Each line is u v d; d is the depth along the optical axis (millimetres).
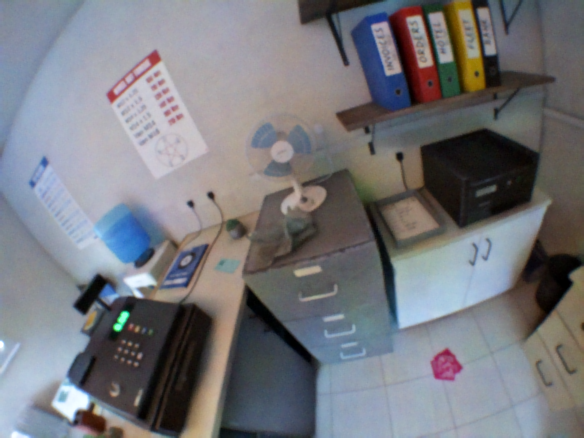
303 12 566
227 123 972
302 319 870
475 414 647
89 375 374
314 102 909
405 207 1025
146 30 693
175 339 537
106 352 446
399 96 617
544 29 489
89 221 1371
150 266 1154
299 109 930
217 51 781
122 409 327
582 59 375
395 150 1012
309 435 841
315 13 614
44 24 459
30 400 871
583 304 365
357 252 637
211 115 949
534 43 570
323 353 1099
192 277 949
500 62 682
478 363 844
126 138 1002
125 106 897
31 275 1456
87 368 381
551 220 906
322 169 1092
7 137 903
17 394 779
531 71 659
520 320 871
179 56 782
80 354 427
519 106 782
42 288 1547
